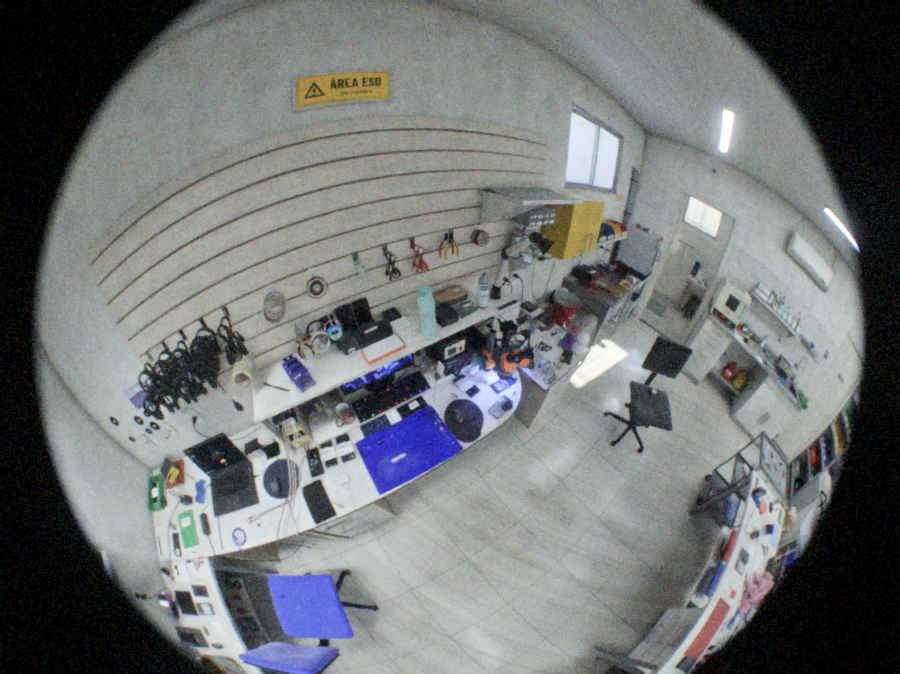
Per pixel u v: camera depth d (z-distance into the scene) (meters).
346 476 0.920
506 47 0.624
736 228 1.235
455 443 1.088
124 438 0.390
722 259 1.575
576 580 0.899
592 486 1.447
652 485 1.316
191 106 0.205
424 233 1.113
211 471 0.742
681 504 1.078
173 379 0.537
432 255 1.199
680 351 1.330
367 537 1.227
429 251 1.190
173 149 0.258
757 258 1.084
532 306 1.820
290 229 0.736
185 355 0.592
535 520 1.317
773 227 0.710
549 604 0.795
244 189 0.540
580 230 1.473
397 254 1.082
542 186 1.336
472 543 1.225
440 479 1.602
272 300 0.721
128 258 0.291
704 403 1.801
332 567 1.005
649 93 0.733
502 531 1.280
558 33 0.475
